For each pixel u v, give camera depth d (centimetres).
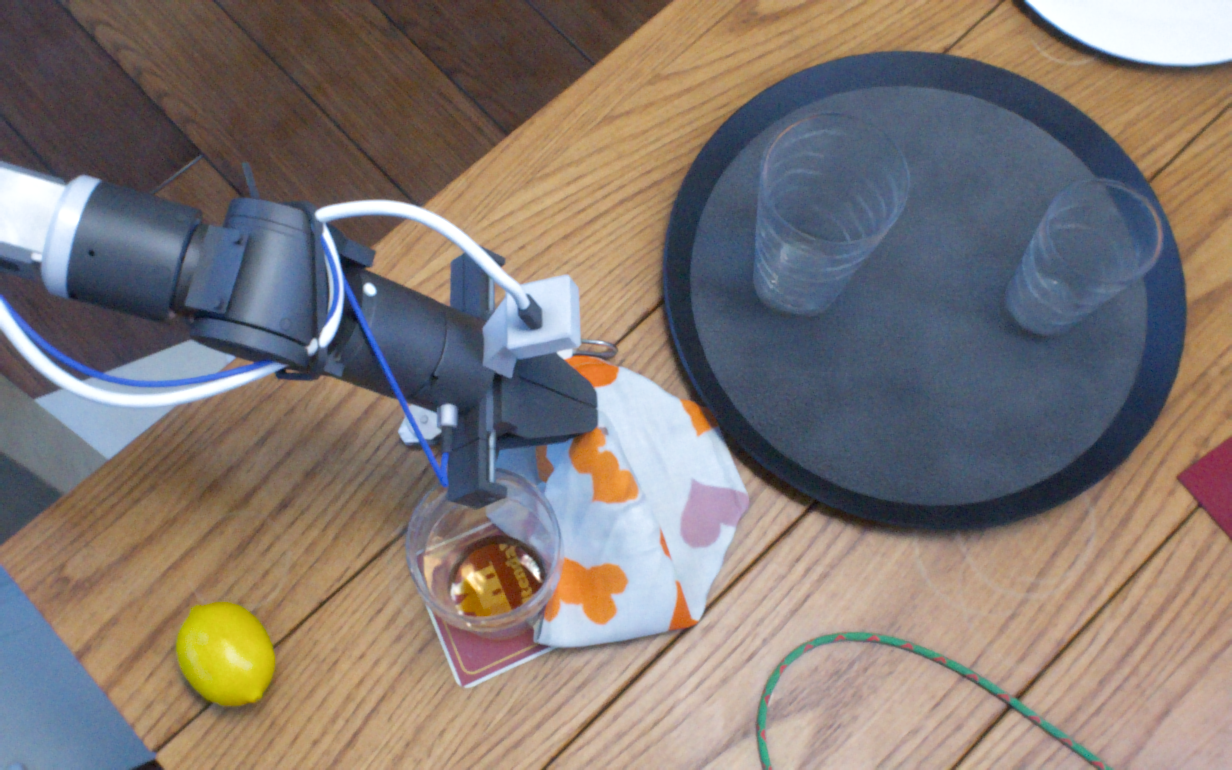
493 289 74.6
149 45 184.2
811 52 98.5
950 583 85.2
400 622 84.0
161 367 166.9
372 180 177.5
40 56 183.4
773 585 85.0
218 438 88.0
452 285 75.0
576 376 76.8
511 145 95.7
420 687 82.7
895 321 90.7
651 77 97.7
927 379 89.3
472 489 68.1
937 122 96.0
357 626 83.9
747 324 90.6
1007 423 88.3
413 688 82.7
